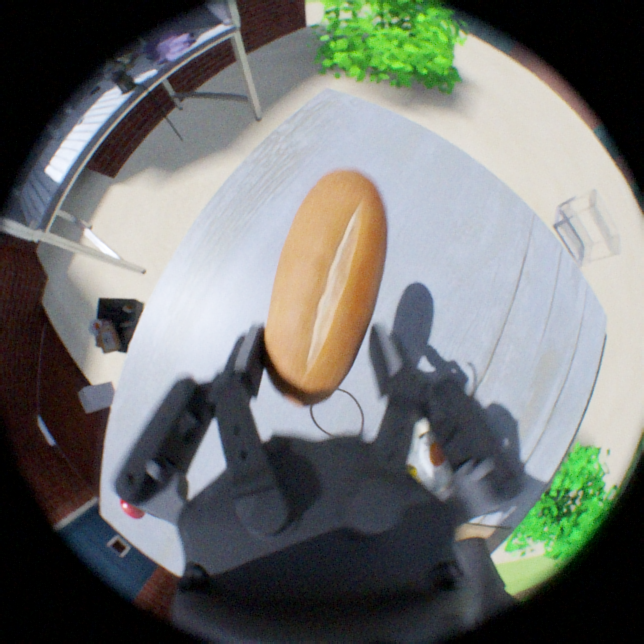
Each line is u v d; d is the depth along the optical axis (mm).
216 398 79
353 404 349
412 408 73
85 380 1121
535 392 352
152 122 1161
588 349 357
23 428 886
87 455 1212
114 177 1201
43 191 341
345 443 68
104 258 807
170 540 326
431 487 53
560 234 1185
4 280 580
